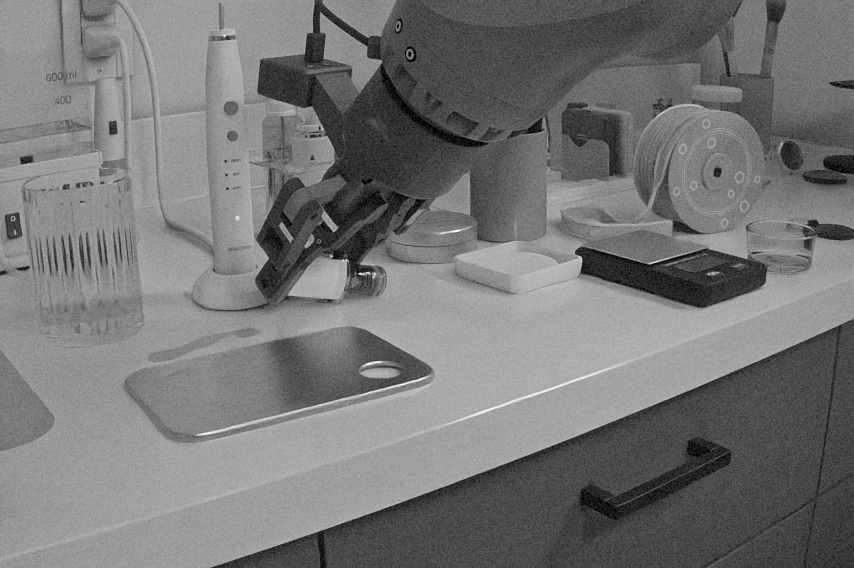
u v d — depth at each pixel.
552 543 0.593
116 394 0.530
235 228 0.662
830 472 0.793
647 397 0.582
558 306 0.658
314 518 0.458
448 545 0.541
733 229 0.839
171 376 0.543
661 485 0.595
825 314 0.688
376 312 0.654
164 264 0.773
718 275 0.656
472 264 0.706
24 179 0.745
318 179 0.801
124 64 0.851
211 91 0.638
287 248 0.580
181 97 0.975
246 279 0.665
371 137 0.557
